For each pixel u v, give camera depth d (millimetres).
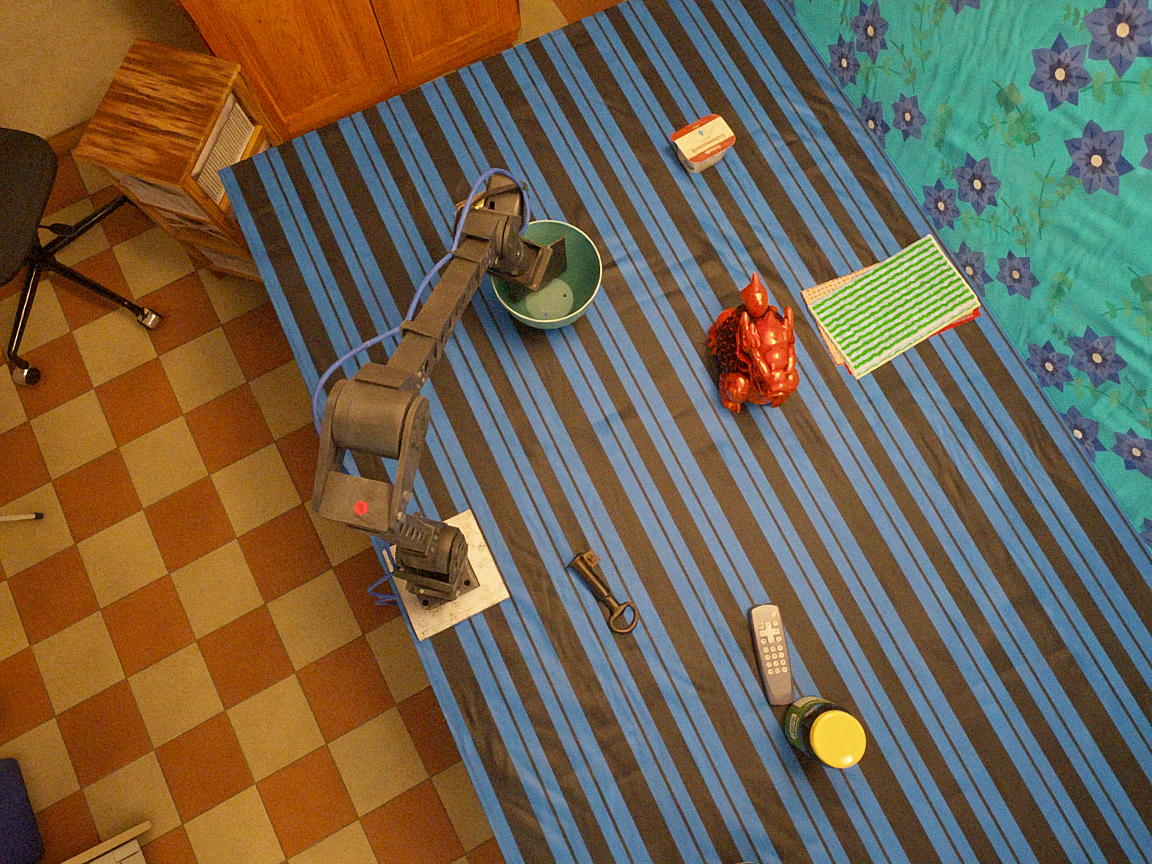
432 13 2053
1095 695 1149
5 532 2019
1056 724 1139
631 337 1297
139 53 1636
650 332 1299
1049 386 1250
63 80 2108
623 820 1114
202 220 1754
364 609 1961
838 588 1192
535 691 1159
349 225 1354
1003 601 1184
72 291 2187
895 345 1274
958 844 1101
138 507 2031
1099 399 1160
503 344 1296
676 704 1153
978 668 1160
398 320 1309
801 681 1159
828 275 1321
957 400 1264
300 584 1978
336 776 1864
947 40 1127
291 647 1940
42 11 1915
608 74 1424
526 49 1440
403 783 1859
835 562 1201
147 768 1873
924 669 1161
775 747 1136
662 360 1286
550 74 1426
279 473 2050
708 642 1174
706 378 1278
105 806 1852
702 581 1197
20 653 1943
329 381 1283
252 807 1849
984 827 1106
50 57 2031
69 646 1946
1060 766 1125
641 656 1170
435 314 813
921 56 1191
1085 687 1152
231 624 1955
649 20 1453
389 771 1866
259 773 1867
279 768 1870
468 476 1241
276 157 1389
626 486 1235
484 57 2364
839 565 1200
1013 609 1181
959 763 1128
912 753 1132
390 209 1361
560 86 1419
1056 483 1228
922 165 1301
